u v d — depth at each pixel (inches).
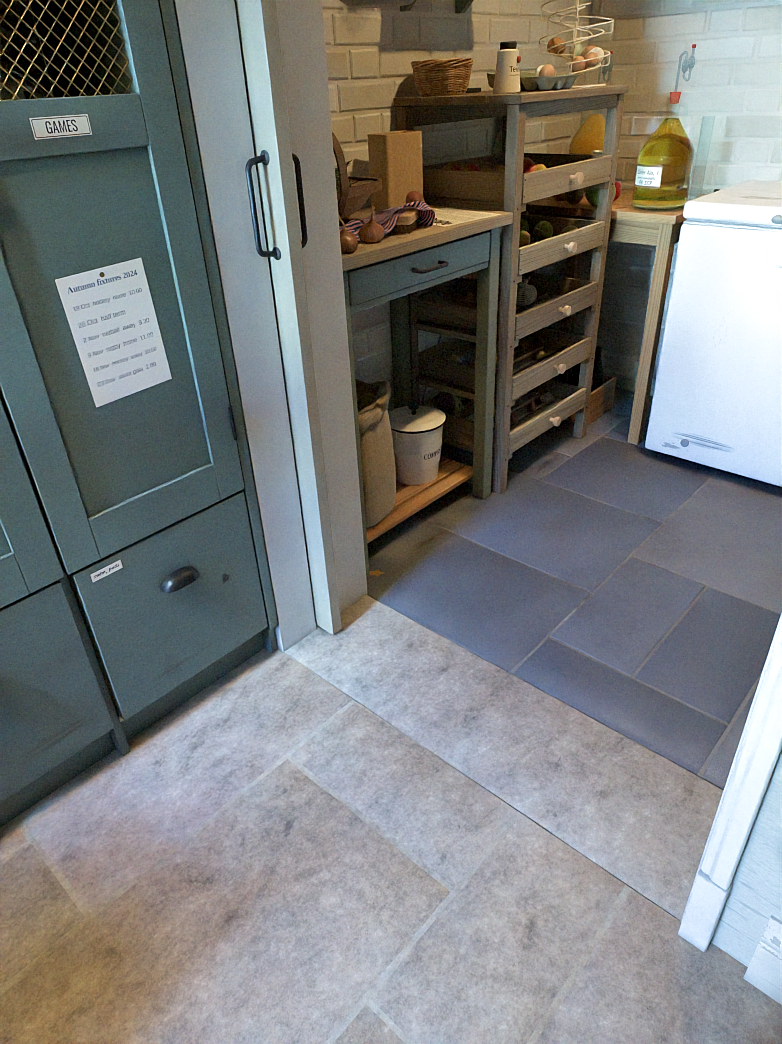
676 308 87.76
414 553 82.10
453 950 44.71
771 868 38.57
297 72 48.88
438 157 87.02
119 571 51.56
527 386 88.38
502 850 50.31
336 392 62.22
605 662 65.77
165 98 42.69
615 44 99.61
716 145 96.29
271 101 45.69
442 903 47.30
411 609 73.50
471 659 66.85
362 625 71.68
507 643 68.51
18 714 49.28
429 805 53.67
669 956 43.87
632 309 114.03
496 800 53.79
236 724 61.29
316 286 56.51
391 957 44.51
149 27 40.69
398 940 45.37
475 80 87.27
